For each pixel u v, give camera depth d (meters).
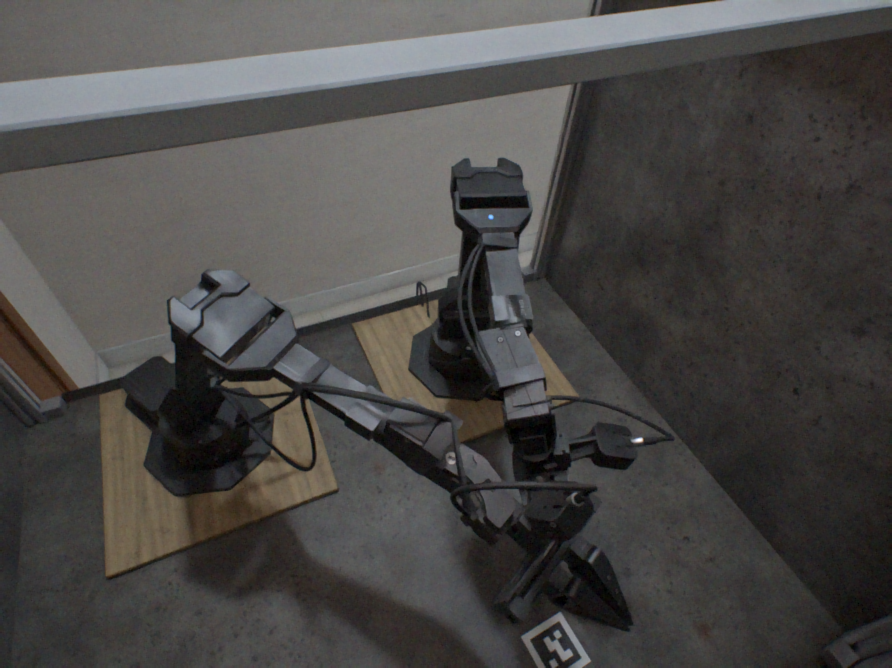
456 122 1.999
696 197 0.795
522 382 0.561
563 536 0.444
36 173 1.517
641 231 0.921
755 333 0.768
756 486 0.848
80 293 1.827
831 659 0.739
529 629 0.758
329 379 0.575
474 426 0.966
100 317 1.924
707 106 0.736
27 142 0.177
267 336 0.581
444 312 0.961
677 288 0.882
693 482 0.925
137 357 2.105
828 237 0.637
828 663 0.746
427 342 1.085
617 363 1.094
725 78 0.700
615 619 0.507
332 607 0.765
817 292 0.668
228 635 0.736
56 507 0.845
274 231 1.986
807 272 0.672
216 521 0.829
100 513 0.841
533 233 2.635
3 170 0.180
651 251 0.913
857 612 0.748
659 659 0.742
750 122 0.686
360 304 2.388
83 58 1.381
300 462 0.903
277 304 0.610
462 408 0.991
